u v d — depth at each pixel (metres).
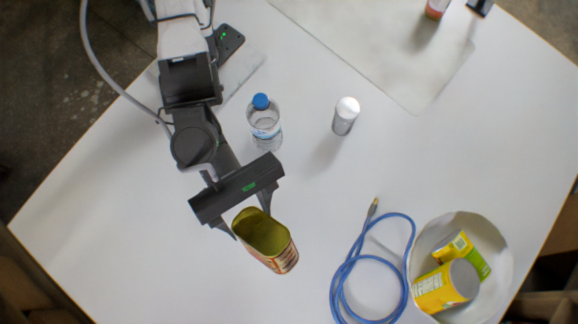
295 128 0.902
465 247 0.747
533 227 0.843
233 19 0.981
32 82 1.806
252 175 0.531
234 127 0.901
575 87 0.946
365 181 0.870
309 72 0.941
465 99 0.928
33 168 1.686
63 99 1.780
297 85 0.931
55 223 0.835
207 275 0.812
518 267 0.818
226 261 0.820
